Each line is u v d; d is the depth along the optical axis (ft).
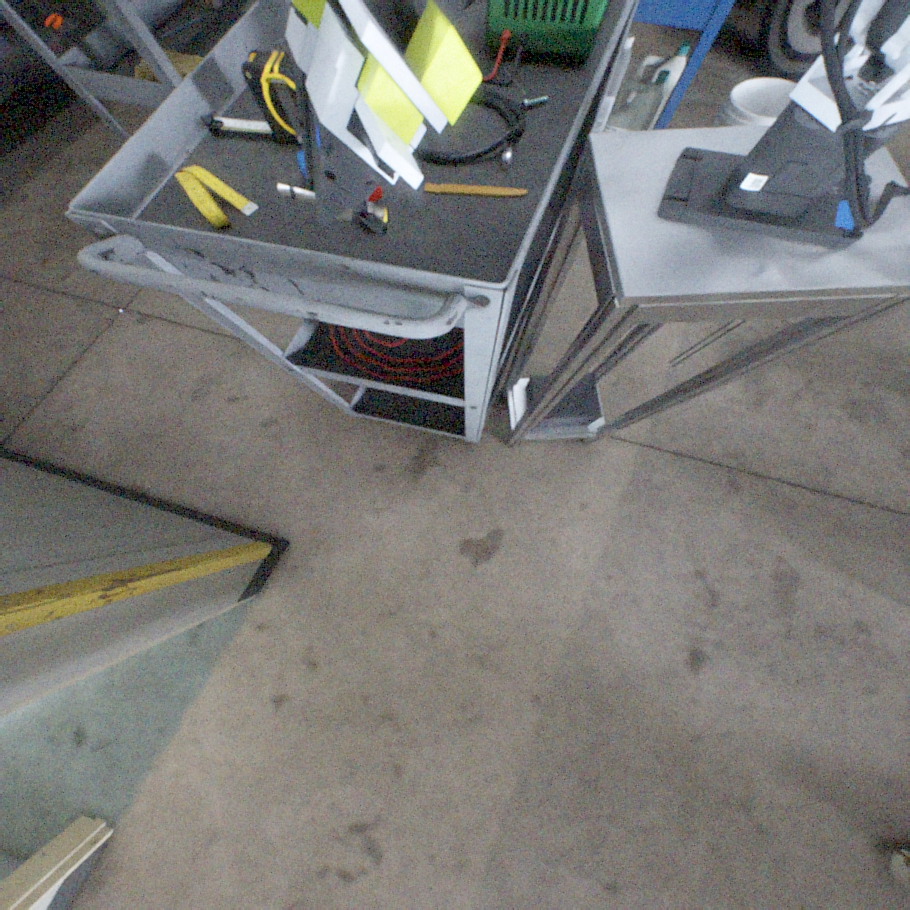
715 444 3.656
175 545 2.499
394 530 3.477
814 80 0.752
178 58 2.962
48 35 4.820
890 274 0.934
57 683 1.695
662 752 2.905
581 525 3.450
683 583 3.276
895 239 0.966
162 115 1.095
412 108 0.398
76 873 2.607
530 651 3.142
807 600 3.210
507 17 1.176
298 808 2.853
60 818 2.870
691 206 0.976
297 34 0.454
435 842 2.771
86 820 2.844
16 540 1.906
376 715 3.028
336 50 0.365
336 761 2.939
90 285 4.446
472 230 1.070
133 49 3.076
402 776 2.899
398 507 3.542
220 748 2.984
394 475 3.639
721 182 0.999
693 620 3.184
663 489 3.533
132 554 2.151
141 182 1.107
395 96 0.383
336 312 0.851
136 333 4.220
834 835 2.727
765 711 2.971
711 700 3.003
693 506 3.478
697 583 3.273
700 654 3.105
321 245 1.067
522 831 2.778
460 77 0.380
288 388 3.959
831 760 2.864
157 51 2.441
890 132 0.751
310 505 3.569
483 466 3.645
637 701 3.013
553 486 3.568
